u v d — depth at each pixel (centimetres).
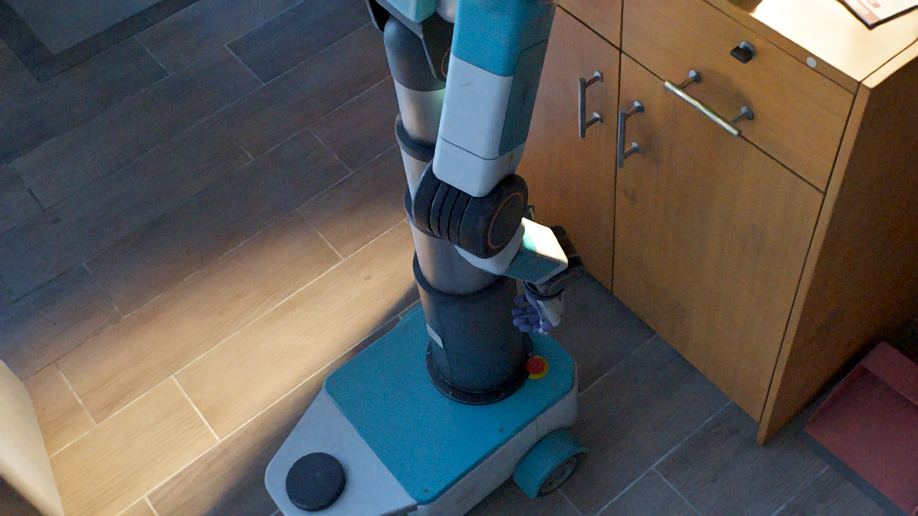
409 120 133.4
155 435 211.0
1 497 184.6
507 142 103.0
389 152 249.8
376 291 226.2
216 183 249.2
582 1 159.6
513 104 100.3
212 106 264.6
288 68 270.3
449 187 106.9
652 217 180.2
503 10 94.2
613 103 169.1
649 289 197.3
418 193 108.4
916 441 194.9
